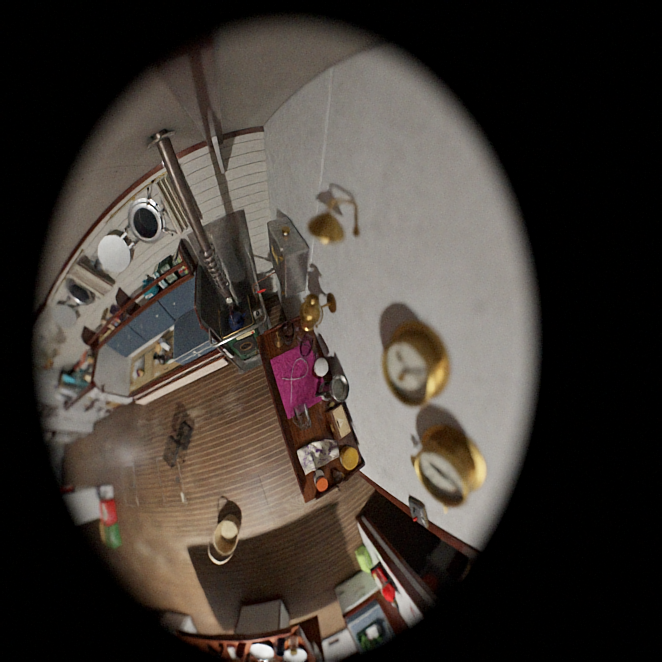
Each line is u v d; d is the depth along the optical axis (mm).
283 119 394
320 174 379
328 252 539
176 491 1151
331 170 330
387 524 979
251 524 1096
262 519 1127
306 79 177
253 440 1476
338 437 694
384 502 1105
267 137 615
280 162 613
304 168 450
